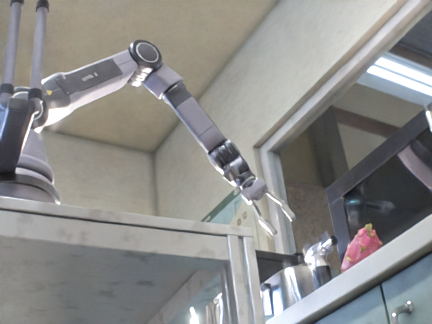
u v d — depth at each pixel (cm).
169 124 330.2
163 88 147.6
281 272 154.0
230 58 293.5
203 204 290.2
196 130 146.8
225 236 92.2
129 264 96.9
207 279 96.3
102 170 328.7
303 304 118.3
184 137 320.6
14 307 107.5
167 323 108.9
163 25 272.2
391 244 101.9
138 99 311.3
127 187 331.0
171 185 323.0
